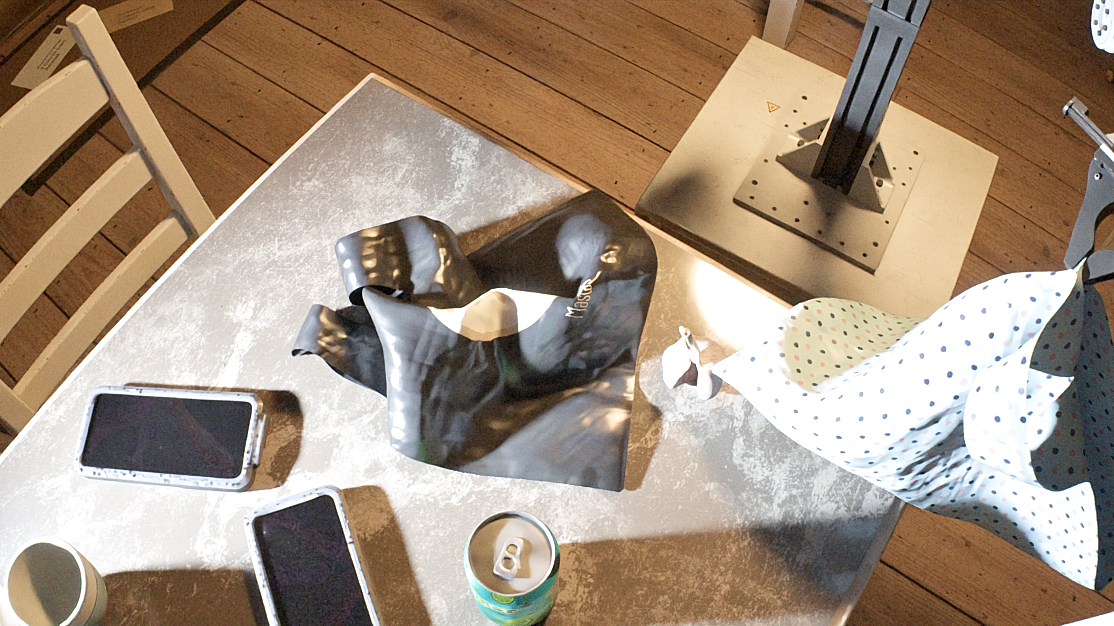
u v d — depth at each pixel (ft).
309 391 2.528
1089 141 6.346
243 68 6.581
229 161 6.106
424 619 2.205
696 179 4.085
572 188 2.902
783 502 2.369
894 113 4.329
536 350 2.432
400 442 2.345
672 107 6.373
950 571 4.656
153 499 2.348
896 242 3.922
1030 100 6.542
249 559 2.273
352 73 6.533
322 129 3.029
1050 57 6.828
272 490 2.374
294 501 2.303
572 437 2.421
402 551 2.297
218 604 2.206
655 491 2.388
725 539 2.318
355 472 2.407
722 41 6.741
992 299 1.896
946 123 6.368
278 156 6.126
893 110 4.339
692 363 2.443
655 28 6.800
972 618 4.535
